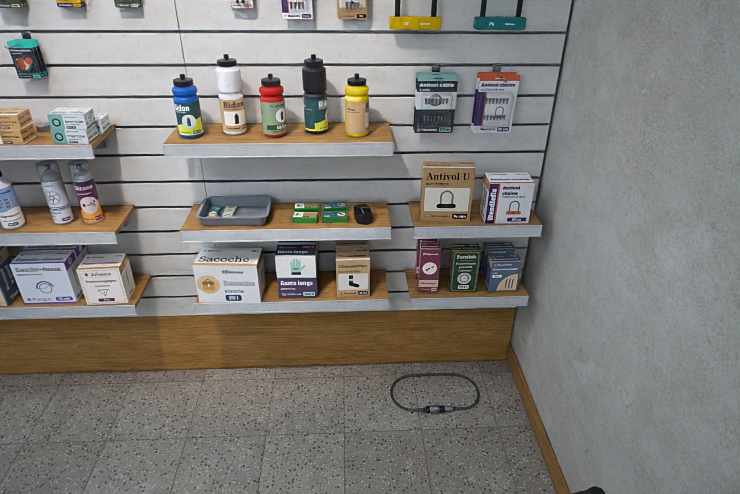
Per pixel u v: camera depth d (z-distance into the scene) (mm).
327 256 2112
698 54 1103
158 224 2001
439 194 1817
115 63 1701
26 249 1930
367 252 1958
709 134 1075
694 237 1127
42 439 2050
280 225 1833
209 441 2053
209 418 2147
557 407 1890
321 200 1986
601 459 1564
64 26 1638
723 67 1031
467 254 1946
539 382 2065
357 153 1686
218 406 2200
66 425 2108
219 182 1929
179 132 1685
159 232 2020
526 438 2082
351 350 2368
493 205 1827
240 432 2090
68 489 1873
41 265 1857
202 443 2044
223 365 2373
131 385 2293
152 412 2169
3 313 1924
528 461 1993
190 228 1809
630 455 1401
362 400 2237
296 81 1761
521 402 2237
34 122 1783
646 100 1297
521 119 1868
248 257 1920
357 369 2390
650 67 1278
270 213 1907
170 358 2336
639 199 1337
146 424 2117
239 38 1683
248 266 1875
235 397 2243
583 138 1645
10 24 1627
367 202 1990
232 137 1696
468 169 1771
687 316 1155
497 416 2172
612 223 1475
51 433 2075
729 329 1028
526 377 2216
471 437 2083
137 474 1927
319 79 1641
